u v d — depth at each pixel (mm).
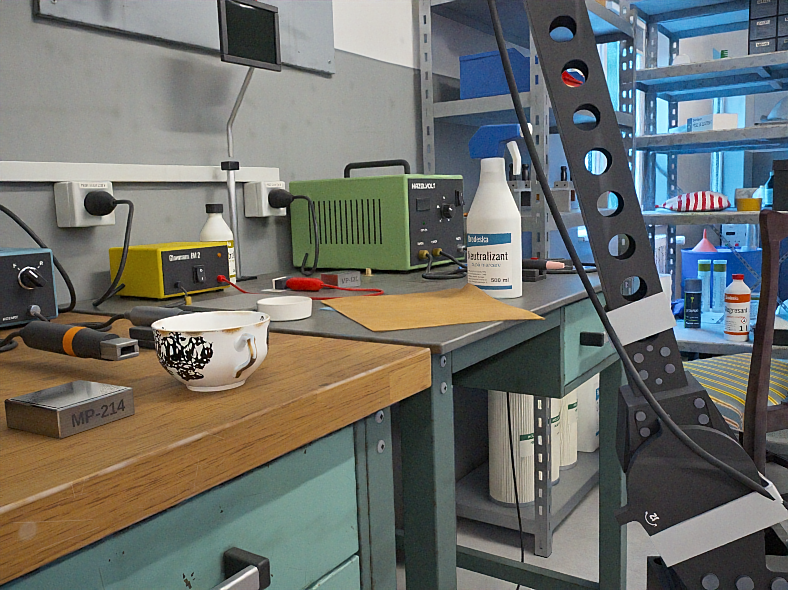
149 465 431
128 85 1252
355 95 1799
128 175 1239
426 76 2017
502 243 1008
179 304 1011
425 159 2022
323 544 625
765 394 1863
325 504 625
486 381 1172
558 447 2229
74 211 1121
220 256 1216
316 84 1672
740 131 2462
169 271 1131
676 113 3315
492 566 1613
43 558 378
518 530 2140
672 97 3311
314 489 611
